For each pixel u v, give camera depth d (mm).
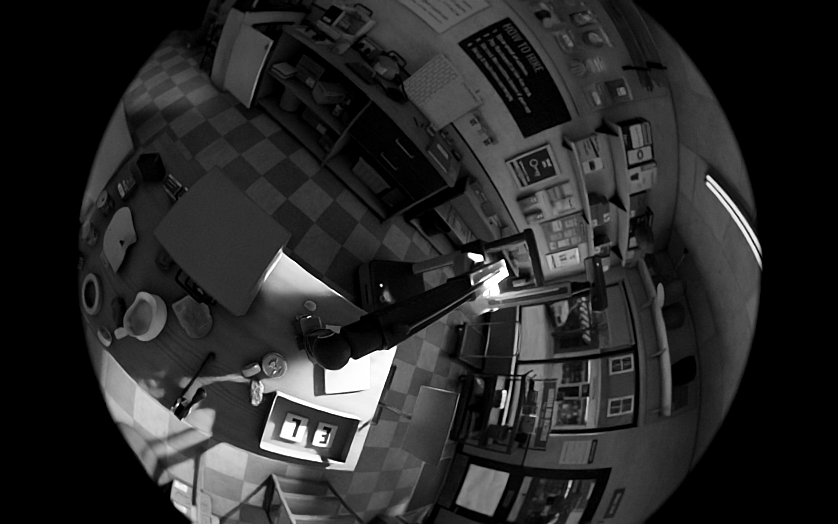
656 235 1195
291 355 454
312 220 1345
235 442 213
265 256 301
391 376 1146
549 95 894
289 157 1237
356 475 947
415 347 1837
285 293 489
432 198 2027
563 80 733
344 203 1596
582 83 659
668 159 563
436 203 1862
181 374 177
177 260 156
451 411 477
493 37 661
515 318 2648
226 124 760
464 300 609
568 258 2136
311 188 1372
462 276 661
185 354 209
